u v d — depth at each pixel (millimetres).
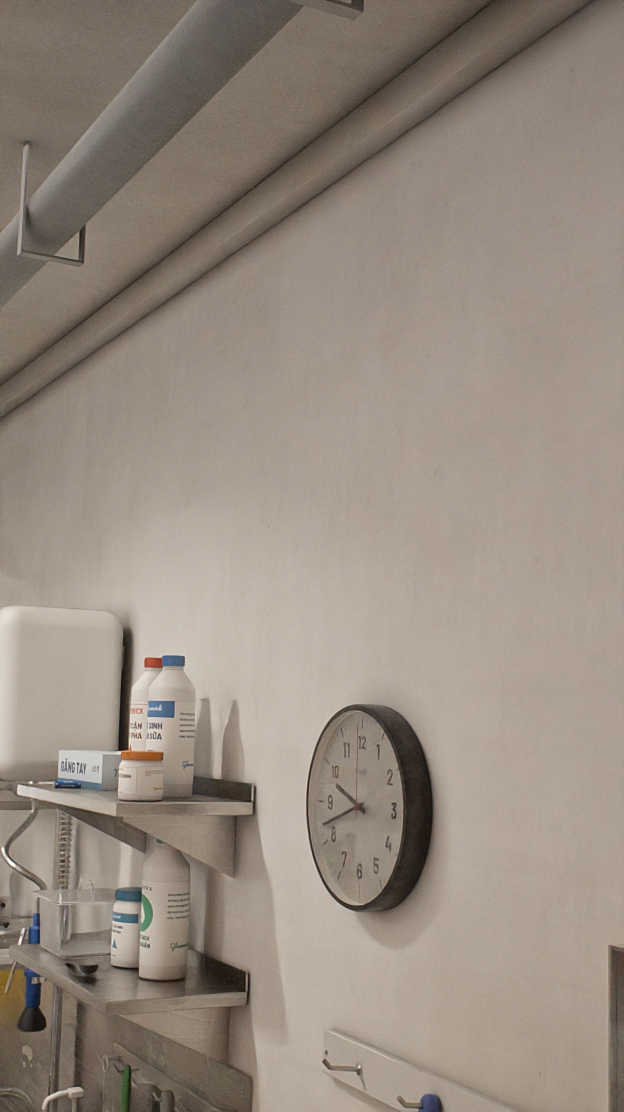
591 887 1456
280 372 2252
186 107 1683
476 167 1772
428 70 1822
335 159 2046
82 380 3225
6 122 2086
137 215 2458
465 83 1788
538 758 1555
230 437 2415
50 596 3314
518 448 1639
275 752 2155
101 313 3004
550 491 1576
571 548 1533
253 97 1980
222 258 2492
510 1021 1562
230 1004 2148
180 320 2682
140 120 1741
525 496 1618
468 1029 1633
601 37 1560
